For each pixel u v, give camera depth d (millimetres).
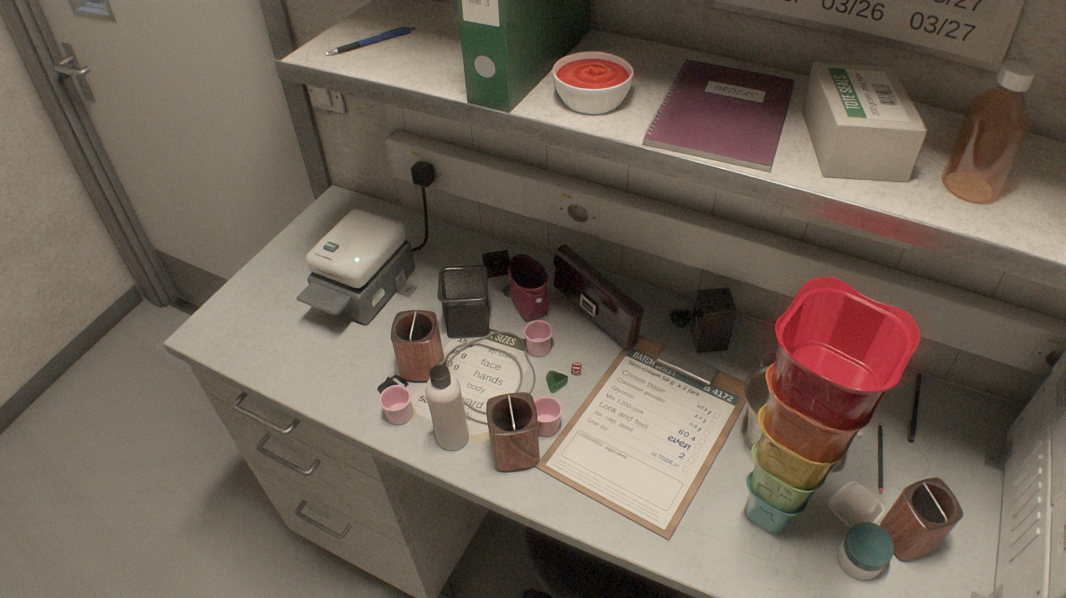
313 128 1475
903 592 904
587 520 1003
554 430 1099
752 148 803
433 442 1102
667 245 1197
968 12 787
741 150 801
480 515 1801
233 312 1309
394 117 1348
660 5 976
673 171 814
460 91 923
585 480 1044
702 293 1178
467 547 1901
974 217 725
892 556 895
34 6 1761
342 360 1223
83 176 2161
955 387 1146
